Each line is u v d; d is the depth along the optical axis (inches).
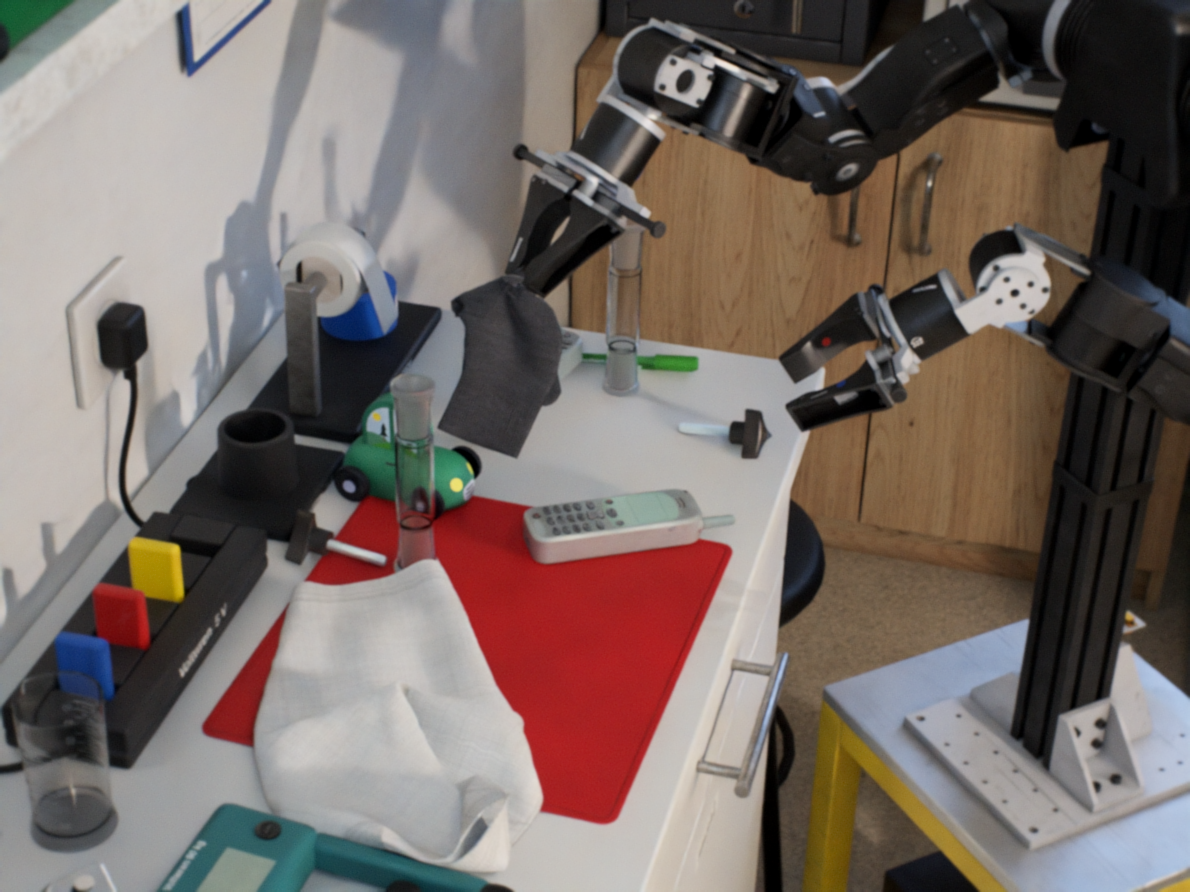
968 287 112.71
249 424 66.22
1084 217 109.08
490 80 97.44
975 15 70.81
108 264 61.99
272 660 59.43
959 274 112.45
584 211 65.02
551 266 65.88
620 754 56.51
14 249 56.37
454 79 92.04
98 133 60.05
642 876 52.83
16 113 29.85
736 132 67.62
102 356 61.52
